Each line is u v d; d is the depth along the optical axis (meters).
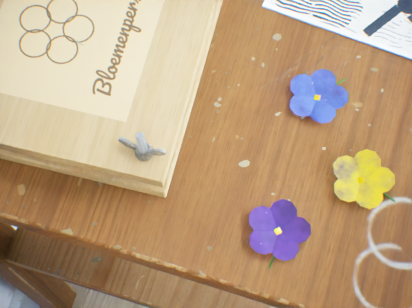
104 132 0.522
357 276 0.520
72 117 0.526
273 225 0.532
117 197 0.544
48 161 0.542
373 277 0.520
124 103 0.529
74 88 0.533
